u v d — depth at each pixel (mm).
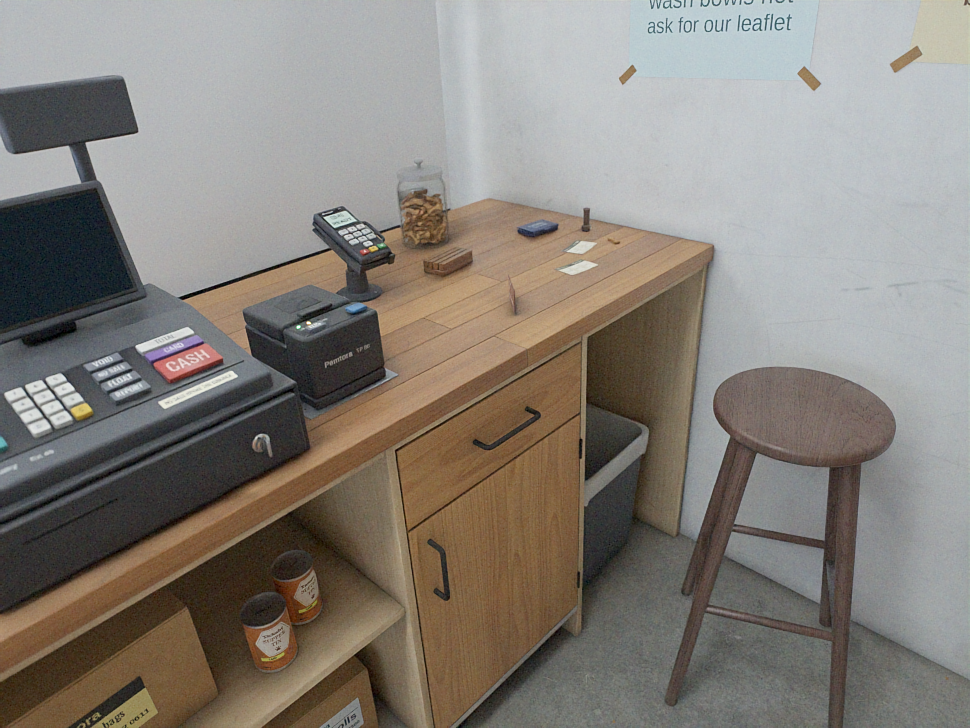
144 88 1390
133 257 1474
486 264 1616
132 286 1011
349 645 1181
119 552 832
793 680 1654
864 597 1741
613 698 1638
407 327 1340
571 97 1783
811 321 1565
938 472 1495
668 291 1771
